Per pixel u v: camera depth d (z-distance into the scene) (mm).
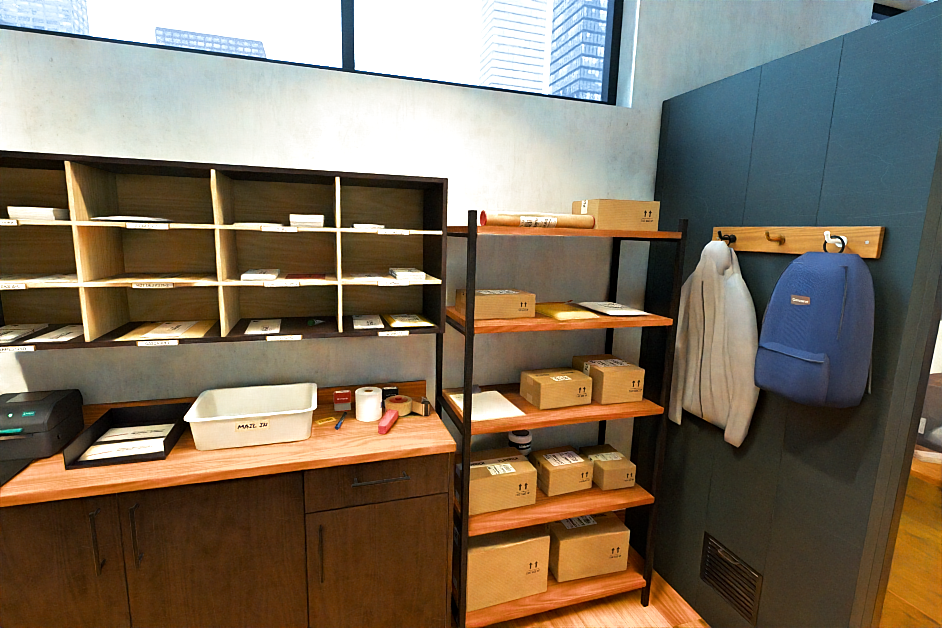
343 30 1846
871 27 1347
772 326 1497
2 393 1606
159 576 1403
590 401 1938
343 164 1814
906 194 1278
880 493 1385
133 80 1569
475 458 1969
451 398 1947
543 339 2214
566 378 1909
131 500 1344
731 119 1808
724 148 1843
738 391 1730
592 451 2169
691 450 2051
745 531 1798
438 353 2015
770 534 1697
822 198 1491
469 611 1856
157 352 1728
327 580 1570
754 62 2312
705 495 1982
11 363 1599
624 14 2175
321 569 1507
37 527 1284
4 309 1558
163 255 1671
